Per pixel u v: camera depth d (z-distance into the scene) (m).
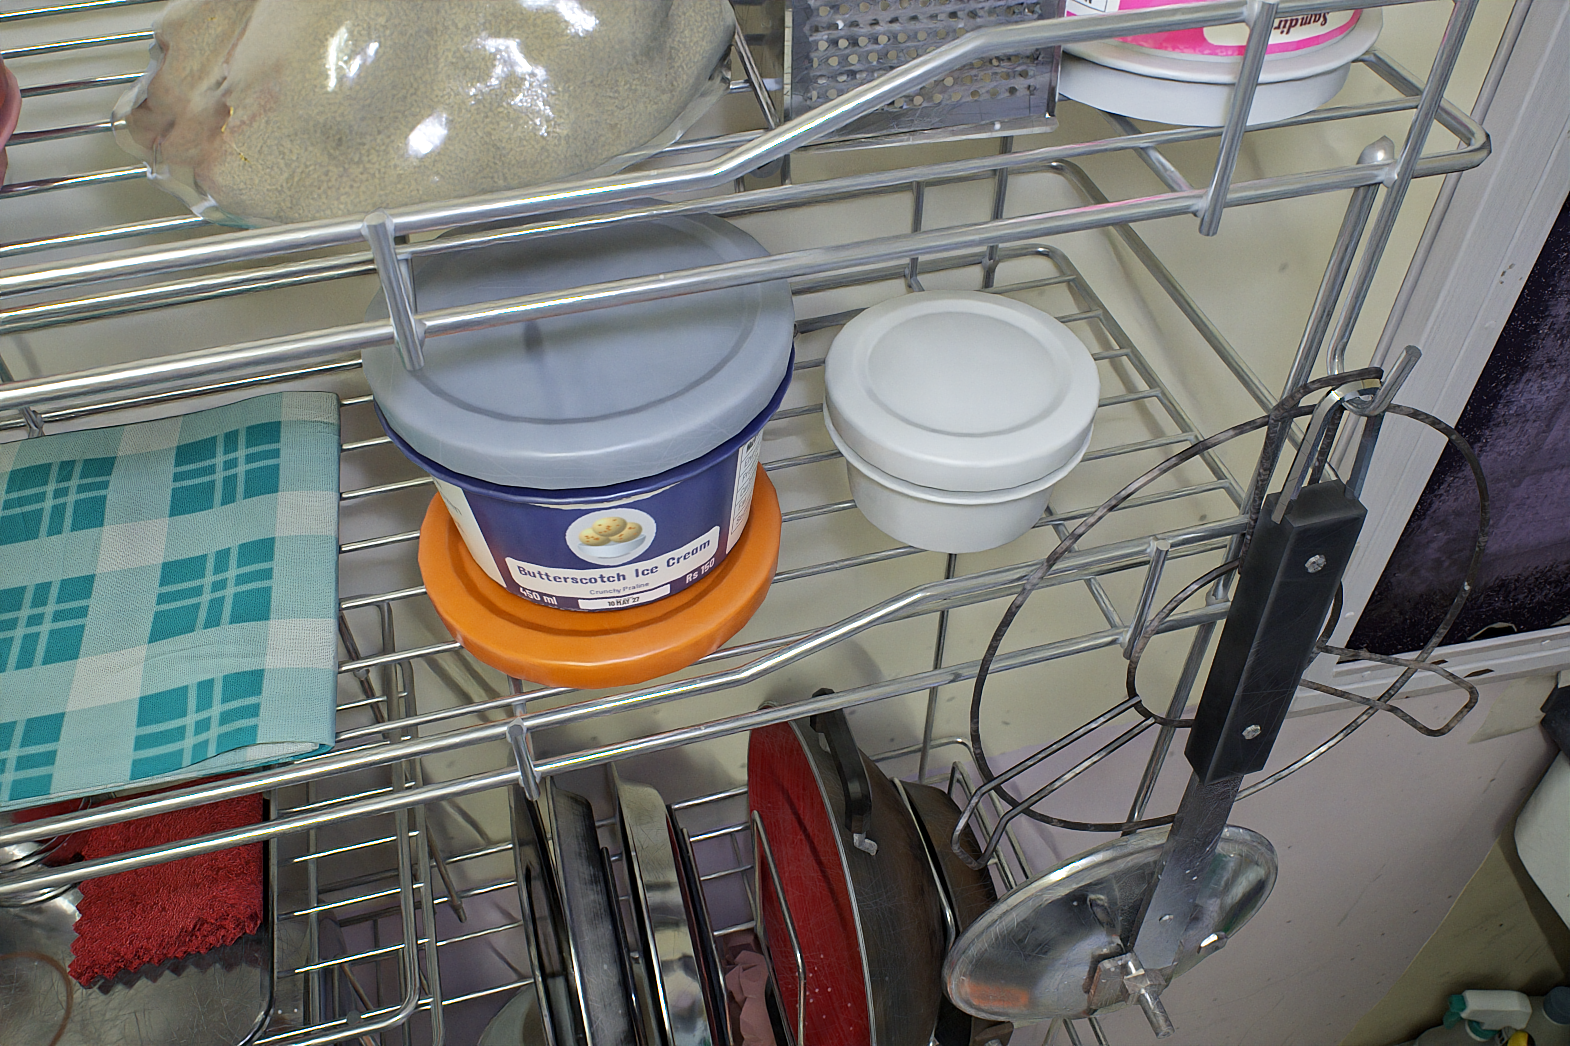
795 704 0.352
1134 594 0.732
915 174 0.267
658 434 0.296
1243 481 0.684
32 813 0.465
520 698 0.354
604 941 0.534
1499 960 1.517
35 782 0.328
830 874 0.711
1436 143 0.549
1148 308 0.572
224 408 0.435
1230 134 0.246
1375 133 0.536
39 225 0.407
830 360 0.381
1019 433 0.356
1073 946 0.481
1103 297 0.560
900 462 0.357
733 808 0.777
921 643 0.708
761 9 0.273
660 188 0.224
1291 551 0.322
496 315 0.233
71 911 0.485
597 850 0.568
